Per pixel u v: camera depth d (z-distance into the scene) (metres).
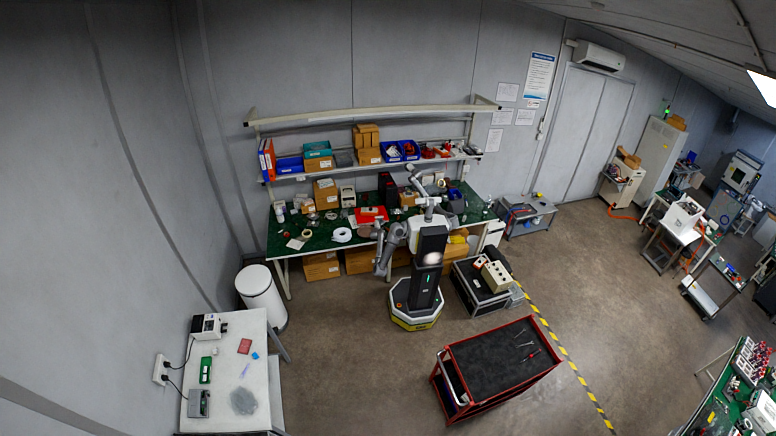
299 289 3.026
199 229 2.151
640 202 4.412
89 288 0.775
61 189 0.672
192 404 1.164
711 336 2.071
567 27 2.511
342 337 2.585
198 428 1.093
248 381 1.385
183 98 1.951
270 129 2.486
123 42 1.024
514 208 3.583
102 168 0.955
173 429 1.027
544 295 2.976
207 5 1.639
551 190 4.216
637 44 2.461
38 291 0.497
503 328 1.815
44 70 0.520
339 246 2.486
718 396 1.006
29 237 0.493
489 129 3.159
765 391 0.847
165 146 1.650
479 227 3.470
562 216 4.232
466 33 2.380
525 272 3.275
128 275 1.086
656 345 2.206
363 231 2.646
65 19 0.562
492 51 2.555
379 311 2.846
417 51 2.399
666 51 1.948
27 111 0.473
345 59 2.287
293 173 2.538
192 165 2.130
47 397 0.404
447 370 1.872
